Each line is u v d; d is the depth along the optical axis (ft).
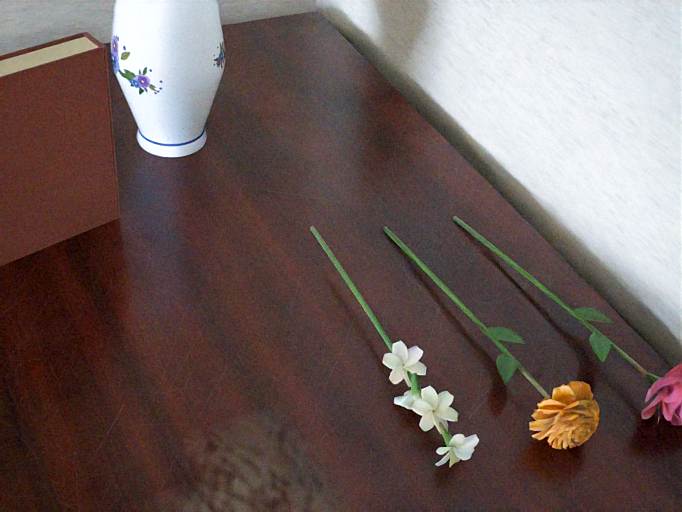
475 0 3.245
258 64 3.701
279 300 2.722
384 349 2.612
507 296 2.814
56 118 2.595
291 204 3.059
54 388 2.415
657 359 2.669
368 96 3.590
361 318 2.695
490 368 2.591
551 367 2.612
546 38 2.964
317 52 3.808
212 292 2.725
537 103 3.081
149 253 2.828
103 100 2.667
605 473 2.356
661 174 2.666
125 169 3.126
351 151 3.309
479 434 2.416
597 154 2.883
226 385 2.469
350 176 3.199
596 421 2.372
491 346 2.654
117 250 2.826
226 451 2.313
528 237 3.031
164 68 2.924
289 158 3.248
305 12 4.328
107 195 2.859
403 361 2.488
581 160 2.955
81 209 2.821
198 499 2.204
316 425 2.395
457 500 2.261
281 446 2.337
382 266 2.869
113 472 2.241
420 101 3.724
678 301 2.727
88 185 2.791
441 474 2.313
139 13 2.855
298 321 2.665
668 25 2.513
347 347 2.606
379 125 3.447
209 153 3.232
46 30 3.830
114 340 2.555
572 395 2.355
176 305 2.673
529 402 2.510
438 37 3.502
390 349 2.545
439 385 2.529
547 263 2.943
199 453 2.302
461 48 3.388
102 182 2.820
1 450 2.261
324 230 2.974
